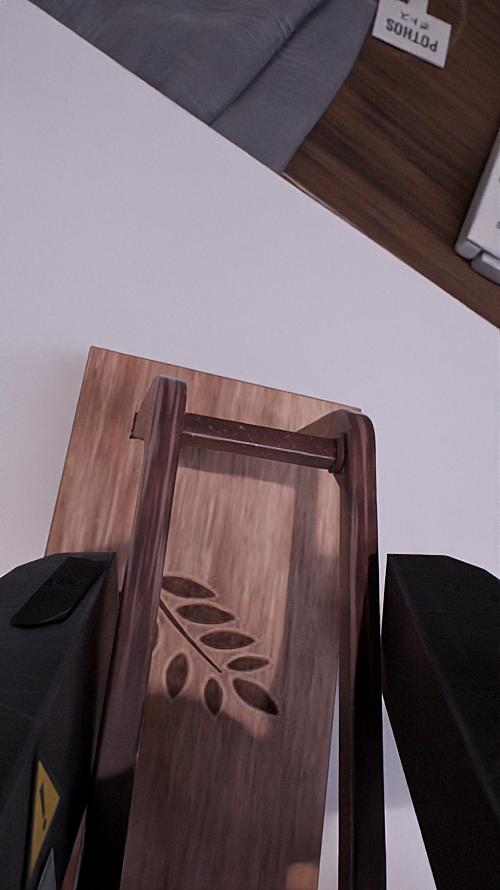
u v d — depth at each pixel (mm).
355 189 368
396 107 391
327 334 225
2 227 202
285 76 370
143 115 225
